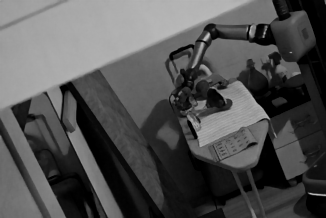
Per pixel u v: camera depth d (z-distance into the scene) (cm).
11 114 165.1
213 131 363.5
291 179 470.9
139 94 487.3
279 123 455.3
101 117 359.6
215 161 332.0
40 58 64.0
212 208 490.1
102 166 384.4
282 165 463.1
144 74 483.8
